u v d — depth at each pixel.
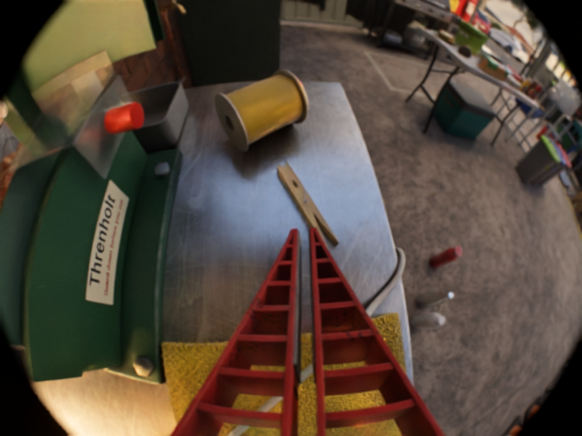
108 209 0.130
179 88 0.204
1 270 0.053
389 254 0.179
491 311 0.976
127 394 0.109
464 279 1.070
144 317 0.132
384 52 2.279
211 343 0.138
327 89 0.274
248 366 0.080
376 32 2.356
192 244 0.172
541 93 2.794
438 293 0.856
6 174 0.111
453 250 0.923
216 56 1.086
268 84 0.180
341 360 0.079
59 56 0.068
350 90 1.737
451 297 0.777
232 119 0.179
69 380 0.097
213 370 0.059
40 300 0.054
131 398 0.108
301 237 0.181
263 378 0.058
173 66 0.903
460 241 1.178
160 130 0.186
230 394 0.066
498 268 1.105
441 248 1.150
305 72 1.822
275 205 0.192
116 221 0.140
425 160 1.442
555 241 1.243
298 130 0.233
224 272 0.165
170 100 0.231
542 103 2.704
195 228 0.178
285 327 0.089
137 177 0.173
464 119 1.433
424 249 1.142
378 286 0.167
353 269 0.172
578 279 1.043
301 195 0.188
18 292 0.065
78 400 0.089
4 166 0.116
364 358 0.078
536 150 1.241
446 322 0.960
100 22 0.065
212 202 0.190
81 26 0.059
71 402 0.085
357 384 0.061
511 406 0.624
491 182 1.438
